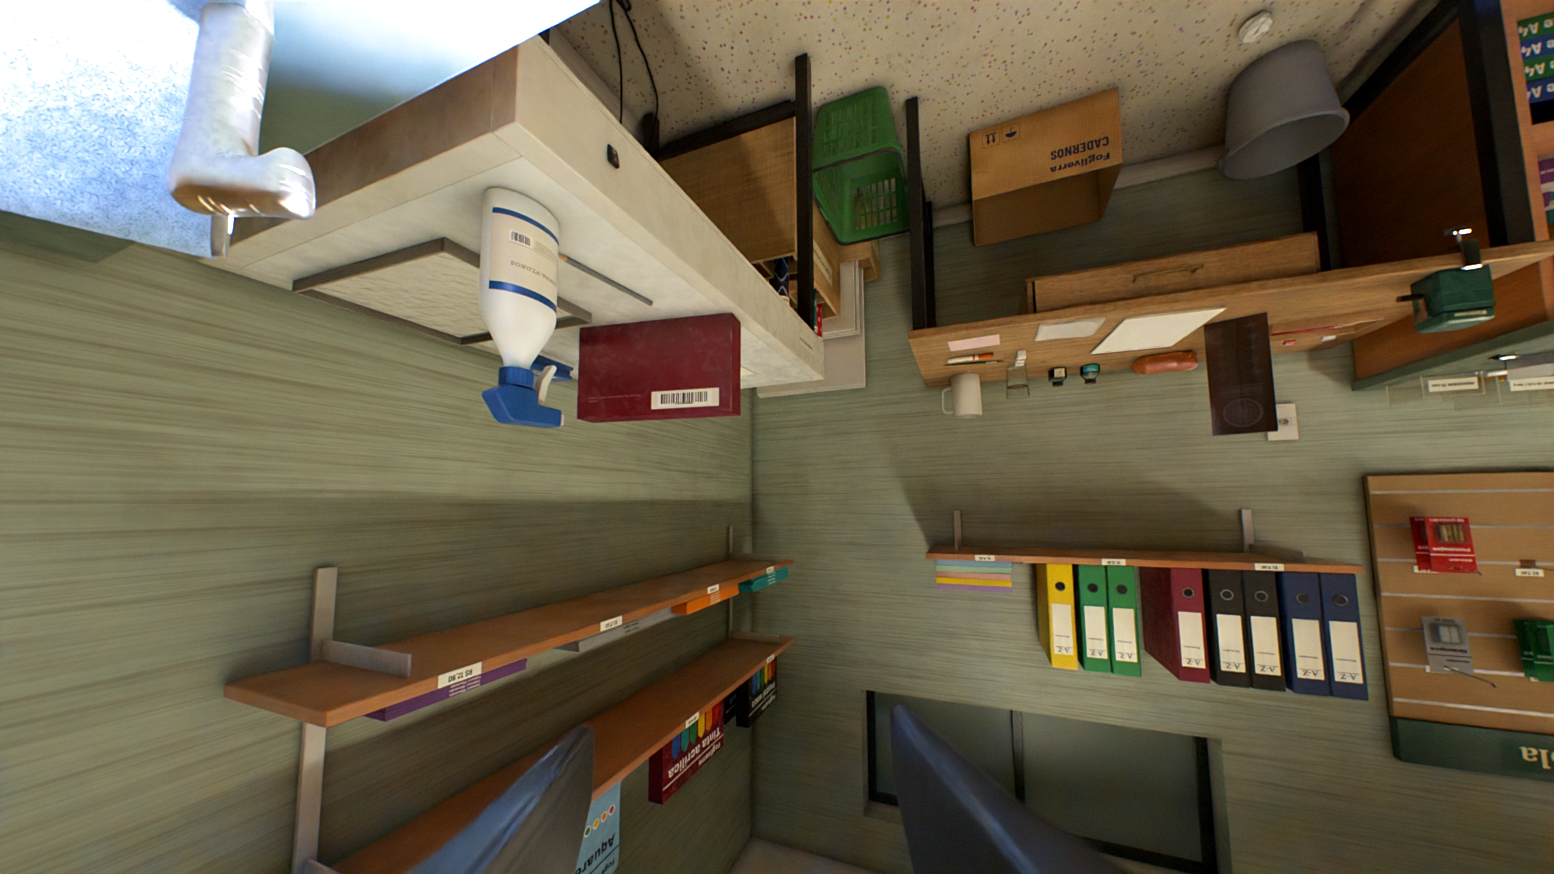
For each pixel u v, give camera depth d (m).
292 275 0.642
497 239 0.460
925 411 1.888
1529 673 1.228
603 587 1.267
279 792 0.668
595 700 1.226
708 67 1.285
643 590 1.250
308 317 0.718
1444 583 1.305
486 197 0.466
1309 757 1.396
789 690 2.013
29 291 0.504
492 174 0.450
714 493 1.836
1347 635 1.174
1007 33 1.199
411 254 0.571
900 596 1.870
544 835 0.059
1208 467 1.537
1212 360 1.204
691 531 1.675
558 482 1.142
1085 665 1.374
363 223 0.526
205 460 0.615
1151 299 1.107
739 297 0.765
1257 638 1.237
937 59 1.268
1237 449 1.512
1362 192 1.357
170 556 0.586
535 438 1.086
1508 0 0.994
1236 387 1.170
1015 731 1.777
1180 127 1.508
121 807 0.545
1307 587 1.207
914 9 1.139
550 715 1.096
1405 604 1.330
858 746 1.887
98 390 0.542
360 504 0.770
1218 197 1.581
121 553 0.552
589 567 1.224
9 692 0.485
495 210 0.462
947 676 1.784
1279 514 1.462
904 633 1.854
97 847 0.530
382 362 0.807
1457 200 1.099
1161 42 1.227
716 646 1.806
